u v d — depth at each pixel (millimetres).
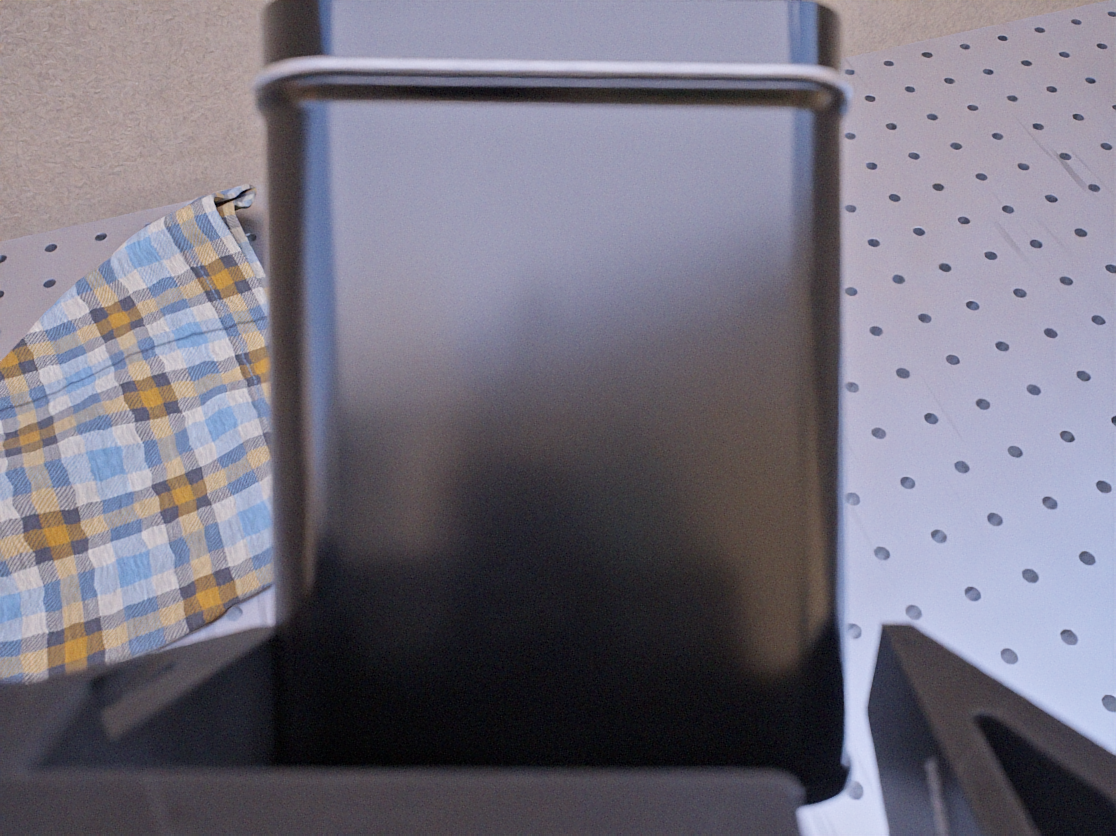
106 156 615
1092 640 321
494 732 104
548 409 103
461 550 103
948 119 479
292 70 100
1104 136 468
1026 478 358
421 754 104
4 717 67
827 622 108
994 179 452
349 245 101
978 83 494
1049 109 481
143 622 330
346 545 102
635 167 103
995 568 337
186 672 93
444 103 101
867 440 370
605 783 60
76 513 348
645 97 103
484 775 61
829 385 108
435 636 103
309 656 103
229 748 97
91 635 328
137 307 400
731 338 105
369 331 101
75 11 530
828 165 107
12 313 422
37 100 568
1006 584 333
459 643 103
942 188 452
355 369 101
